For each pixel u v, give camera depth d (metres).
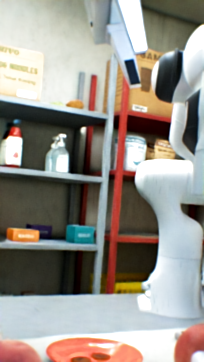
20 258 2.591
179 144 1.073
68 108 2.253
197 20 3.127
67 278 2.684
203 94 0.475
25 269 2.603
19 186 2.595
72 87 2.752
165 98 0.926
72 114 2.308
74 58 2.761
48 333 0.890
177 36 3.109
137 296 1.325
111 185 2.862
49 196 2.675
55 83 2.703
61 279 2.701
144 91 2.485
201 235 1.150
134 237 2.425
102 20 0.507
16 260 2.580
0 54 2.124
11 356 0.415
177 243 1.126
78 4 2.778
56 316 1.024
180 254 1.122
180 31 3.121
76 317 1.029
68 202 2.729
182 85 0.894
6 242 2.129
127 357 0.614
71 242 2.357
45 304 1.133
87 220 2.784
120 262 2.883
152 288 1.144
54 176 2.214
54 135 2.695
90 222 2.792
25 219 2.608
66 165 2.264
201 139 0.472
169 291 1.119
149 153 2.624
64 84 2.729
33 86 2.190
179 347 0.539
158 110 2.521
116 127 2.825
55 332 0.900
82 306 1.143
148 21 3.005
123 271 2.892
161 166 1.148
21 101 2.146
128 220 2.914
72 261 2.735
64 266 2.684
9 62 2.141
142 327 0.988
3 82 2.128
